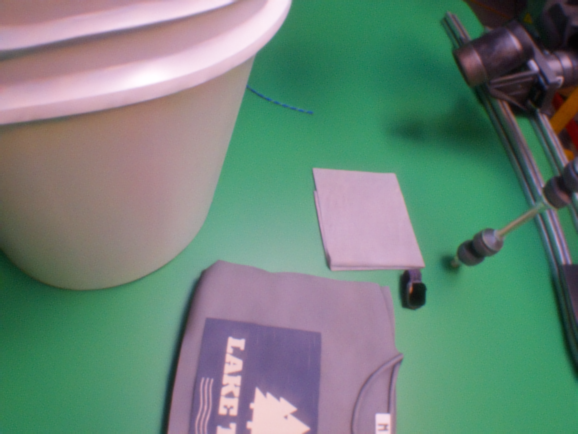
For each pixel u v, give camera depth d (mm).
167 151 219
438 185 575
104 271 323
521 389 426
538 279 532
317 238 464
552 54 501
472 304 476
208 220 436
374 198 519
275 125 548
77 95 139
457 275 494
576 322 465
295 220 470
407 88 689
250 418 320
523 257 546
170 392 334
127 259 320
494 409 403
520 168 640
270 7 201
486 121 707
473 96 741
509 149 665
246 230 443
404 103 662
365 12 800
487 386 418
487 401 407
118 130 179
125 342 345
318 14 741
